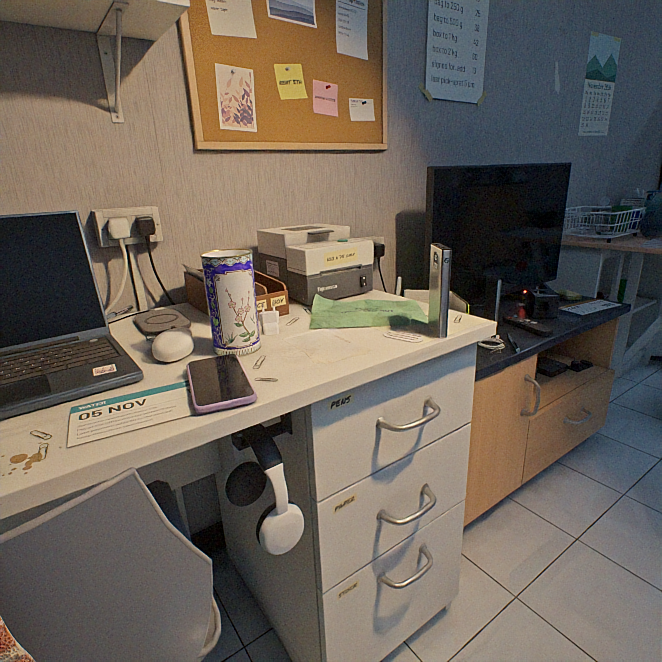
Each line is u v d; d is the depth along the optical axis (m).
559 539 1.246
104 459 0.436
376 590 0.822
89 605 0.335
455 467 0.878
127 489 0.328
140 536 0.351
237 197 1.047
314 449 0.638
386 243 1.361
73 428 0.490
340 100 1.131
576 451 1.629
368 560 0.784
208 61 0.925
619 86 1.937
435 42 1.270
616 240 1.716
